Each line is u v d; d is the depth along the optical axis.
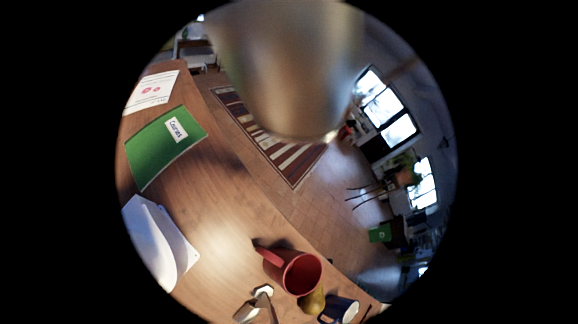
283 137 0.065
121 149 0.083
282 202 1.360
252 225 0.221
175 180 0.170
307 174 1.781
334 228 1.573
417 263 2.276
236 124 1.517
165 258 0.064
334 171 2.216
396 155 2.727
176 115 0.210
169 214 0.137
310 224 1.406
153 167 0.140
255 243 0.205
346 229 1.692
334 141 2.841
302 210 1.447
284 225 0.256
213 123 0.275
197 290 0.092
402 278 2.287
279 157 1.647
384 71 1.830
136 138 0.119
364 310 0.181
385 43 1.152
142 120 0.141
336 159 2.471
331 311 0.129
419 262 2.255
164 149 0.168
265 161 1.501
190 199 0.176
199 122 0.252
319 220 1.505
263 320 0.104
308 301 0.144
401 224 1.810
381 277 1.583
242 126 1.555
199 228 0.162
